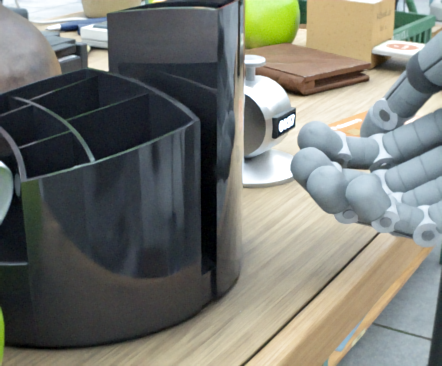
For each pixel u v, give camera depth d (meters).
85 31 0.865
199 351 0.333
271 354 0.330
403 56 0.762
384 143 0.403
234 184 0.364
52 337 0.328
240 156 0.369
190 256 0.343
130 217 0.318
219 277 0.365
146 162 0.314
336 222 0.452
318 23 0.796
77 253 0.316
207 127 0.351
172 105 0.356
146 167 0.314
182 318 0.350
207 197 0.363
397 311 1.793
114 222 0.316
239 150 0.365
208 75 0.341
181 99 0.380
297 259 0.410
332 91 0.707
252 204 0.475
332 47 0.797
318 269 0.400
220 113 0.337
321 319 0.358
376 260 0.411
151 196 0.320
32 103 0.419
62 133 0.357
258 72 0.723
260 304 0.368
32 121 0.421
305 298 0.373
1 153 0.380
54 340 0.329
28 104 0.423
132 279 0.328
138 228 0.321
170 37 0.382
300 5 1.633
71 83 0.459
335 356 1.383
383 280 0.427
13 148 0.345
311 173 0.369
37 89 0.455
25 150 0.352
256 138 0.500
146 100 0.388
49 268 0.317
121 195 0.313
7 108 0.451
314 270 0.399
